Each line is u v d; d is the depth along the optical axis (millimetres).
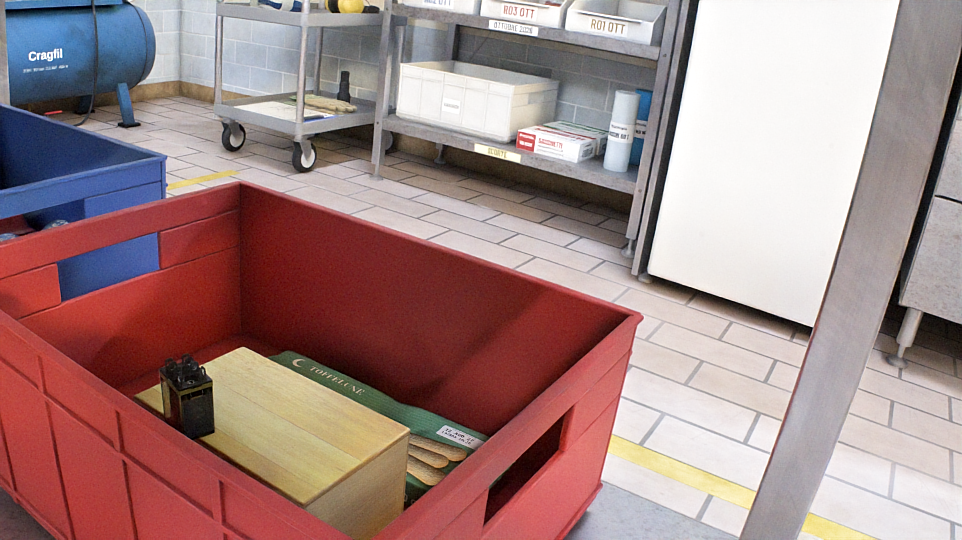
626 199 2347
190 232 651
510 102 2082
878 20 1327
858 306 429
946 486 1130
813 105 1448
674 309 1691
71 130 824
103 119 2789
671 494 1060
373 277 630
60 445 404
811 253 1539
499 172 2564
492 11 1995
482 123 2148
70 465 404
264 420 442
